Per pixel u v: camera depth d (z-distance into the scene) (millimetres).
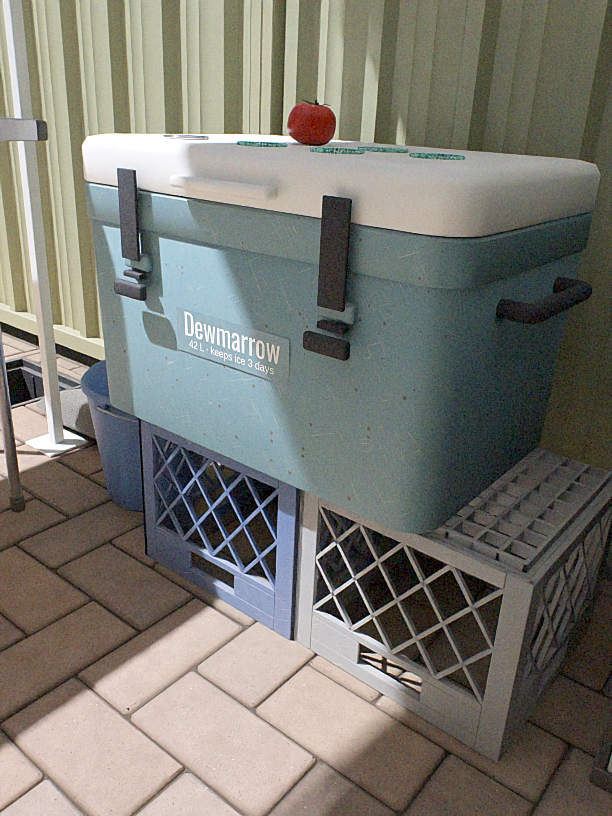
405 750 883
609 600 1180
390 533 876
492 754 869
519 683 840
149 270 958
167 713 920
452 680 997
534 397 975
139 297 954
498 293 766
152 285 973
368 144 1070
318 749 879
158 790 819
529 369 923
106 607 1113
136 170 919
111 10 1641
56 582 1159
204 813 793
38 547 1245
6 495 1403
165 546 1191
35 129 1071
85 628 1061
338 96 1348
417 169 679
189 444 1072
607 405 1189
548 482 987
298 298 814
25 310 2291
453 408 767
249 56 1448
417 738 900
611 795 836
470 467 859
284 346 849
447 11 1175
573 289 838
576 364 1200
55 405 1573
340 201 718
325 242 744
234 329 894
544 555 820
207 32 1503
